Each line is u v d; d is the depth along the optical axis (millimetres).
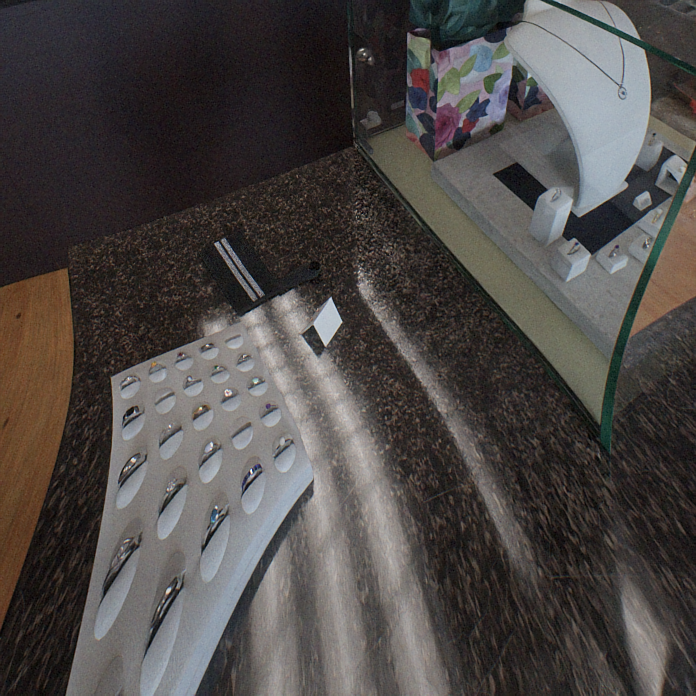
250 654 428
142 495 459
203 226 797
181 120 1702
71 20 1416
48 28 1396
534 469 474
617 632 439
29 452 1253
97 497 486
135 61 1548
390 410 511
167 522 444
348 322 627
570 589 443
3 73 1384
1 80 1389
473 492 462
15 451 1263
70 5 1399
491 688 421
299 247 747
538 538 452
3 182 1502
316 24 1789
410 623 428
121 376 539
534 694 422
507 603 435
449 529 449
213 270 715
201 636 418
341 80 1944
